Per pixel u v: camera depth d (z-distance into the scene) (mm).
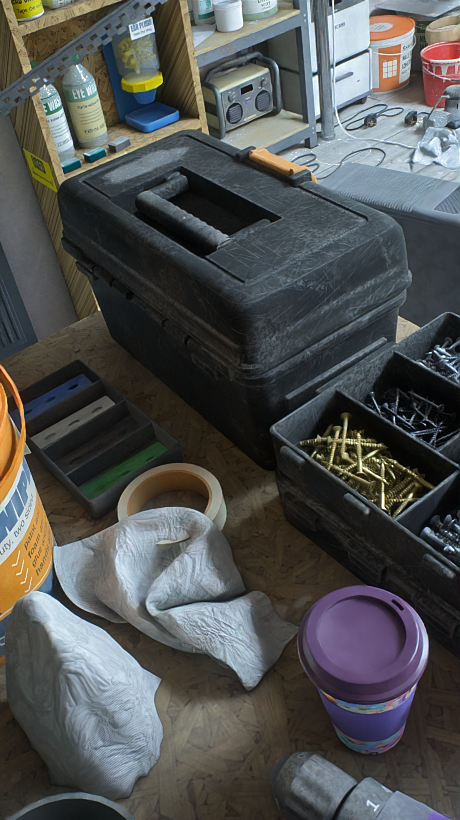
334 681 496
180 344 794
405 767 563
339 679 493
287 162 811
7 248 1923
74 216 856
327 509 666
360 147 3043
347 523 652
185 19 1730
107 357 978
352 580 685
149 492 784
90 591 715
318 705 606
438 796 546
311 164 2980
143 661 656
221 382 755
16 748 617
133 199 843
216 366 704
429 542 597
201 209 833
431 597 592
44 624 537
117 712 546
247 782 572
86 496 768
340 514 650
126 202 840
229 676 635
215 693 626
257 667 624
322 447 685
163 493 794
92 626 604
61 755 567
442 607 586
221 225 802
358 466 650
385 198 1729
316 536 702
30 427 872
